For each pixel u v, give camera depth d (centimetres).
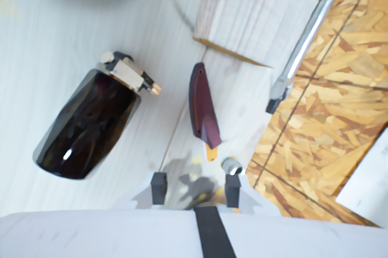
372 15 37.2
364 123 35.2
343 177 36.0
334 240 9.6
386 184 32.3
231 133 39.4
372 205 33.0
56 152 19.0
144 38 24.3
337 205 36.1
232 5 24.2
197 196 41.5
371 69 35.8
